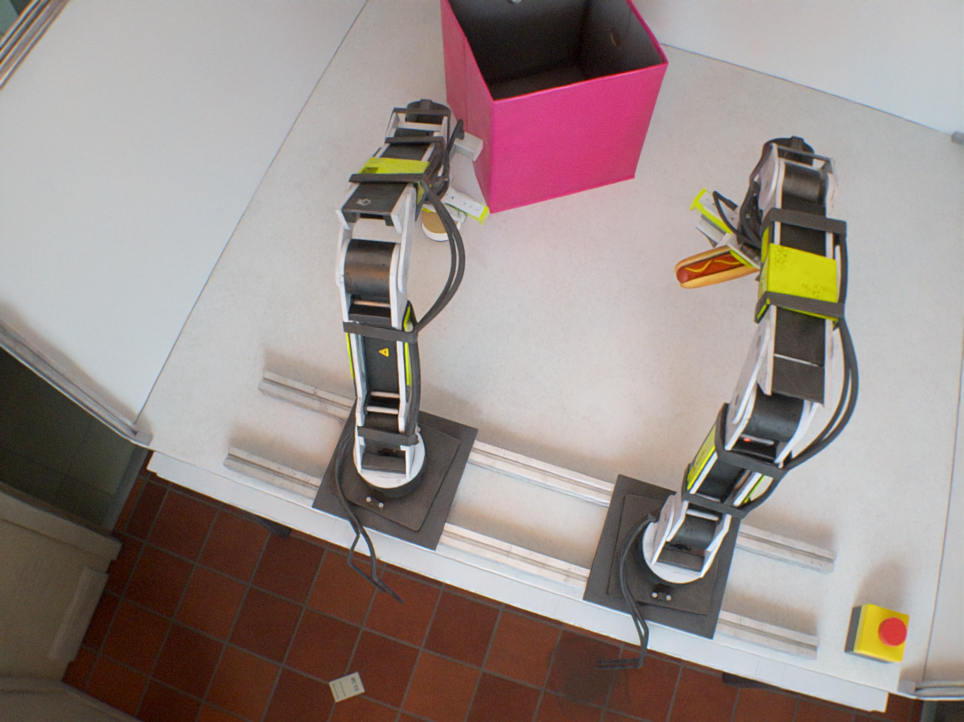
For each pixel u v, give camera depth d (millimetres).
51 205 816
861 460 1132
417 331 819
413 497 1055
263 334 1204
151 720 1735
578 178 1274
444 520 1058
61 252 859
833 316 676
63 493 1952
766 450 735
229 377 1175
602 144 1202
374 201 738
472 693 1782
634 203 1305
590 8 1257
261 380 1174
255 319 1214
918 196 1325
